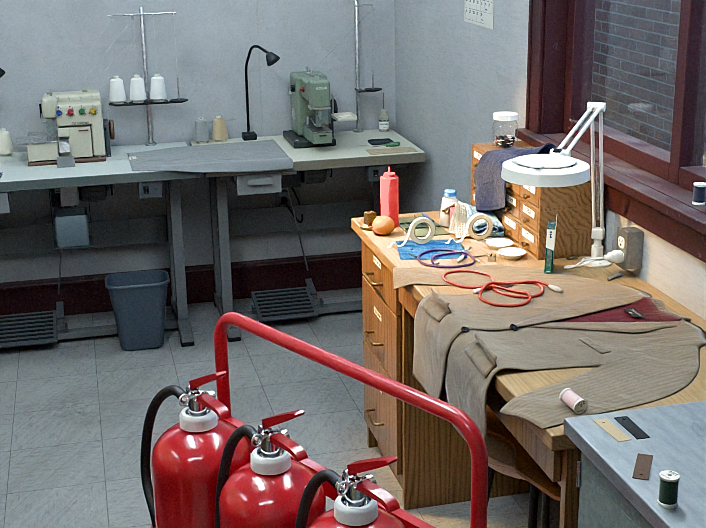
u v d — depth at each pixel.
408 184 5.137
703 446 1.972
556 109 3.586
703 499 1.800
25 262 5.041
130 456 3.827
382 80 5.184
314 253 5.351
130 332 4.677
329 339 4.807
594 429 2.041
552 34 3.510
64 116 4.609
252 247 5.270
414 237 3.330
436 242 3.359
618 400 2.291
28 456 3.839
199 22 4.916
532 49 3.581
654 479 1.864
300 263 5.328
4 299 5.051
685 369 2.432
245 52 5.000
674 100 2.920
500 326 2.678
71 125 4.629
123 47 4.871
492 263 3.162
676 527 1.722
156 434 3.981
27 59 4.793
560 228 3.168
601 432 2.030
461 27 4.253
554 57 3.534
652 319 2.718
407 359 3.313
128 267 5.159
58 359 4.648
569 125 3.561
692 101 2.882
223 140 4.990
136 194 5.070
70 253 5.077
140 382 4.412
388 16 5.104
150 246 5.154
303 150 4.804
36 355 4.693
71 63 4.840
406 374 3.326
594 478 2.057
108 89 4.908
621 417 2.082
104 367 4.560
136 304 4.634
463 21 4.226
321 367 4.523
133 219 4.998
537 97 3.576
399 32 5.063
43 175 4.446
